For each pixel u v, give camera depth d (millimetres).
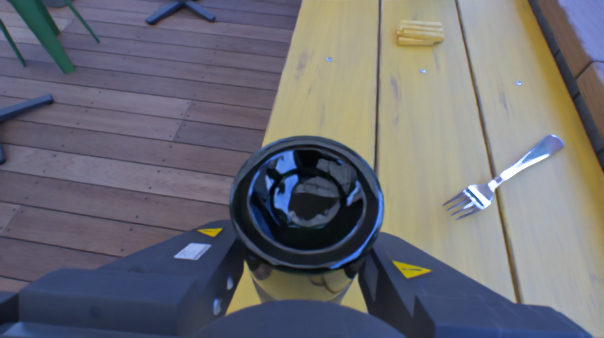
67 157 1478
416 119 396
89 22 2053
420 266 114
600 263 302
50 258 1221
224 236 129
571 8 457
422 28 472
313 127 384
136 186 1405
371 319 55
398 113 401
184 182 1423
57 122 1590
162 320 68
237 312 55
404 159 362
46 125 1578
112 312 68
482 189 340
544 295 284
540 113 408
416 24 479
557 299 283
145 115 1631
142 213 1336
